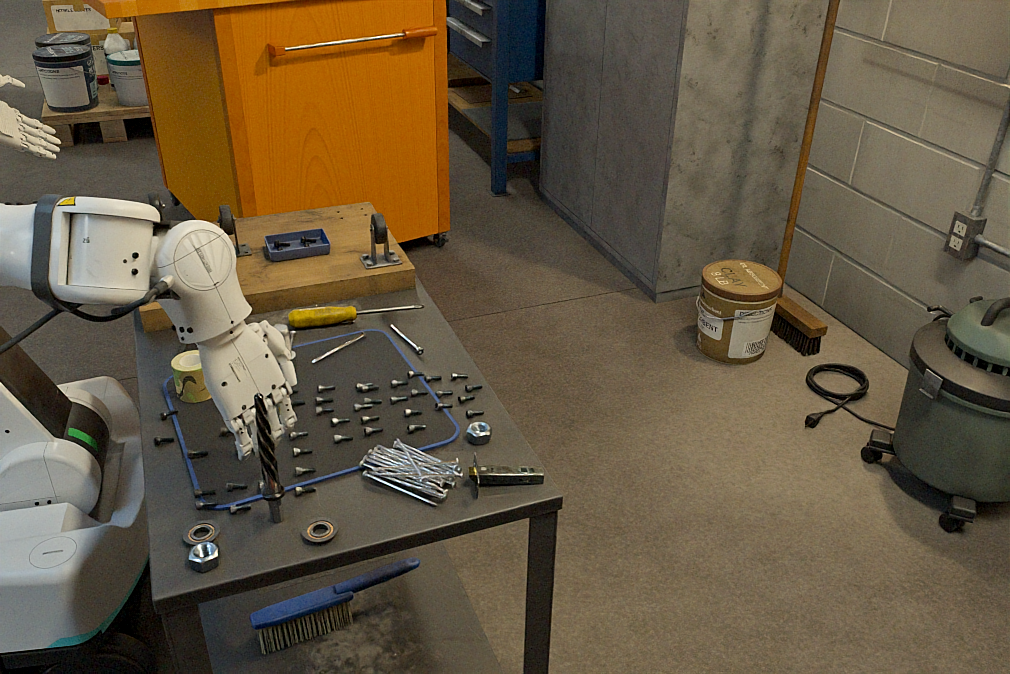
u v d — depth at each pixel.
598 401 2.341
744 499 2.018
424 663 1.403
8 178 3.635
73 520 1.403
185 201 3.197
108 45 4.131
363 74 2.655
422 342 1.315
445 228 3.073
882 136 2.428
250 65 2.454
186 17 2.558
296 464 1.062
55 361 2.465
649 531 1.924
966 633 1.699
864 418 2.279
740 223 2.768
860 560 1.860
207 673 0.964
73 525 1.396
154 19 2.856
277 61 2.491
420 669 1.393
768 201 2.766
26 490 1.404
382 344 1.300
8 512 1.397
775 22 2.462
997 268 2.159
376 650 1.423
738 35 2.438
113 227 0.820
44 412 1.413
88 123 4.262
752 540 1.905
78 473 1.412
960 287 2.273
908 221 2.396
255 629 1.396
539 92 4.202
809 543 1.900
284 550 0.946
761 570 1.831
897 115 2.367
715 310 2.443
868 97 2.451
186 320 0.891
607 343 2.594
